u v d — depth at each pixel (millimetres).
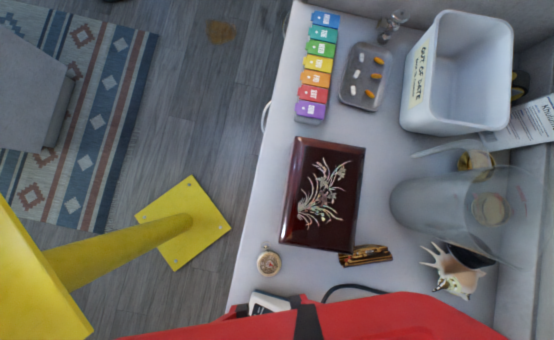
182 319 1170
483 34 343
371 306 105
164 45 1305
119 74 1270
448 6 355
